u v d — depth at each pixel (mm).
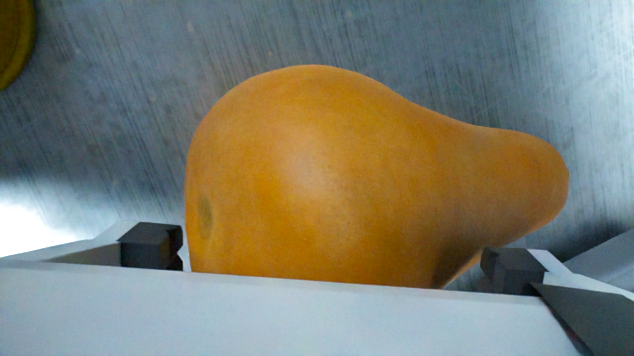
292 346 57
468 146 125
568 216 190
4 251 139
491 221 126
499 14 163
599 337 56
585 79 178
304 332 60
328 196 92
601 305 69
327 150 94
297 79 105
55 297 64
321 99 100
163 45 138
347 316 64
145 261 110
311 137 95
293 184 93
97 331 57
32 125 134
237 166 99
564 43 172
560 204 151
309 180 92
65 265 75
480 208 120
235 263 100
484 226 123
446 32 160
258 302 66
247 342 57
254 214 97
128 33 135
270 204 94
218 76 144
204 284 70
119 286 68
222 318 62
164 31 137
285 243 94
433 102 164
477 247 124
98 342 55
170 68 140
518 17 165
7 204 137
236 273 100
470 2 160
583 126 183
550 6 168
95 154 140
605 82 181
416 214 99
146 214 148
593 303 70
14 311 60
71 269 73
